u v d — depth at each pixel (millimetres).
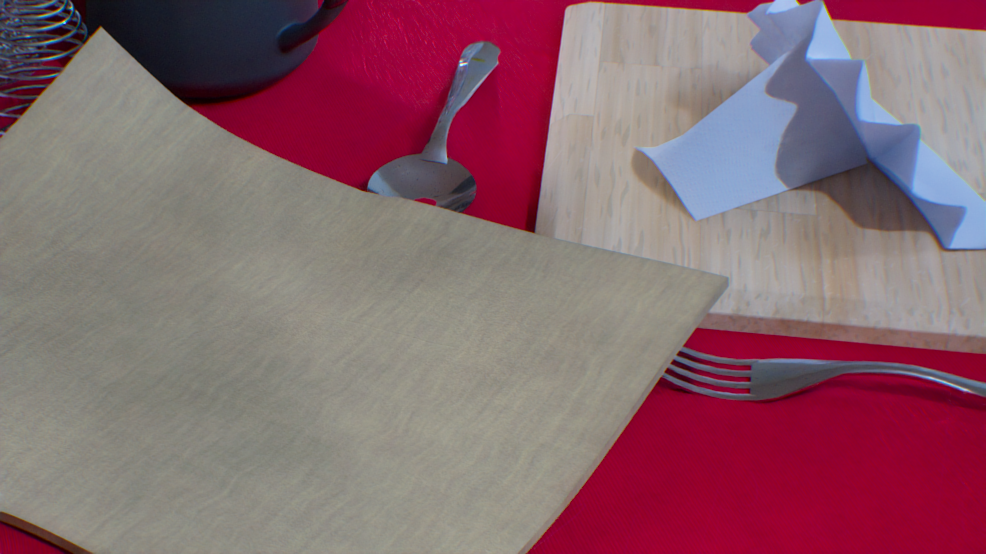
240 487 640
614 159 804
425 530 625
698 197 770
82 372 691
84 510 628
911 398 694
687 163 775
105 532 620
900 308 719
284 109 862
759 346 719
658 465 661
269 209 772
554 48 914
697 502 645
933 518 640
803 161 786
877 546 629
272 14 843
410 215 759
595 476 656
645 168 798
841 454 667
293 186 781
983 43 896
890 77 867
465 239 743
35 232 763
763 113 775
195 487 639
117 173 784
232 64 843
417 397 677
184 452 654
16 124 790
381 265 739
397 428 665
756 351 716
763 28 805
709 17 914
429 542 620
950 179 791
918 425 681
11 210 770
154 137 796
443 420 667
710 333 725
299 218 768
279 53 853
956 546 629
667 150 779
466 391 677
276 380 687
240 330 714
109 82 799
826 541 630
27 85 848
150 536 619
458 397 676
